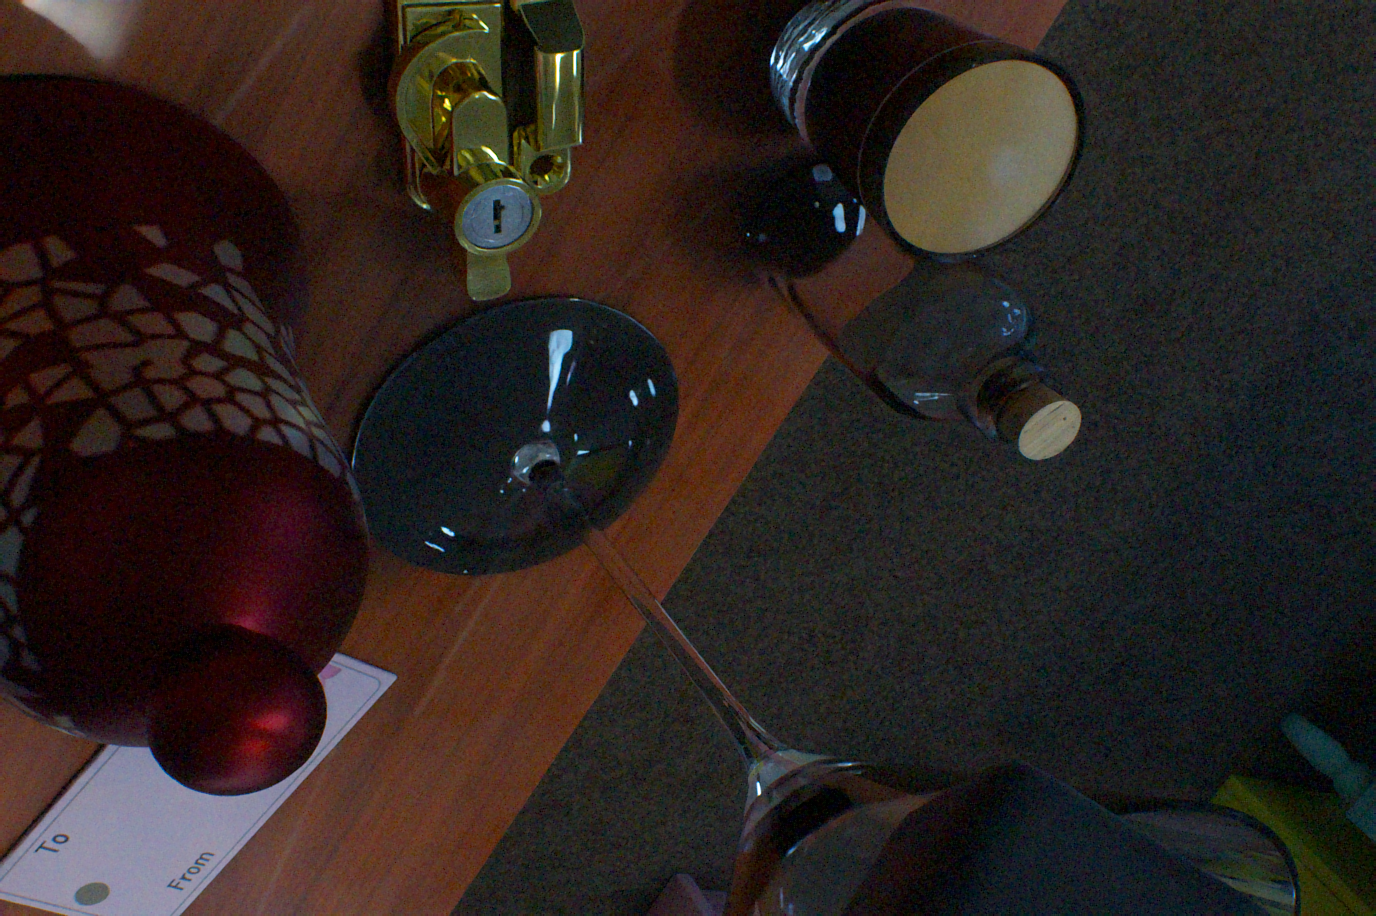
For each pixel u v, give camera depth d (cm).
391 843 55.9
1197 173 185.0
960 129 41.9
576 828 200.6
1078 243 183.5
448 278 45.7
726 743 203.2
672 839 208.4
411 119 42.1
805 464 184.7
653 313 48.9
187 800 51.3
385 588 50.3
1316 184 192.9
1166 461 207.7
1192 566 220.4
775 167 48.0
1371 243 201.7
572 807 198.5
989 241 44.1
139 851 51.6
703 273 48.9
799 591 194.6
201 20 39.6
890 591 200.5
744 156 47.4
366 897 56.7
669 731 198.2
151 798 50.7
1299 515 223.6
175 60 39.9
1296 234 195.9
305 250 43.7
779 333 51.1
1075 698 225.4
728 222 48.3
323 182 42.9
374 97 42.2
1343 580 235.1
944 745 219.7
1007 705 220.5
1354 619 241.1
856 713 209.6
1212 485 213.5
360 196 43.5
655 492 52.5
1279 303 200.9
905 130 41.3
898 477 191.3
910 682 210.5
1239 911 13.9
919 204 42.6
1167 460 207.7
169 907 53.3
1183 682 233.0
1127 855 13.9
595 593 53.7
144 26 39.2
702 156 46.8
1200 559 220.3
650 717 195.8
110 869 51.5
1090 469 203.1
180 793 51.1
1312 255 198.8
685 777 203.5
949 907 13.5
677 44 44.8
